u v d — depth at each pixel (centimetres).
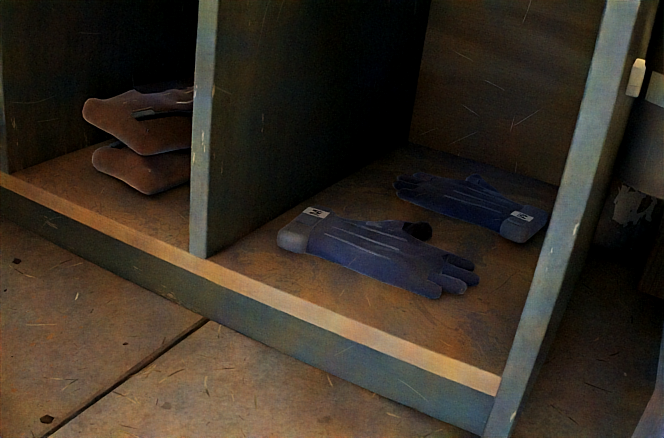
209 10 41.4
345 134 65.1
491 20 71.7
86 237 60.4
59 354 48.8
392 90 72.3
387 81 70.2
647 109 39.6
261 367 51.3
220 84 44.2
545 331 38.6
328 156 63.3
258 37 46.2
